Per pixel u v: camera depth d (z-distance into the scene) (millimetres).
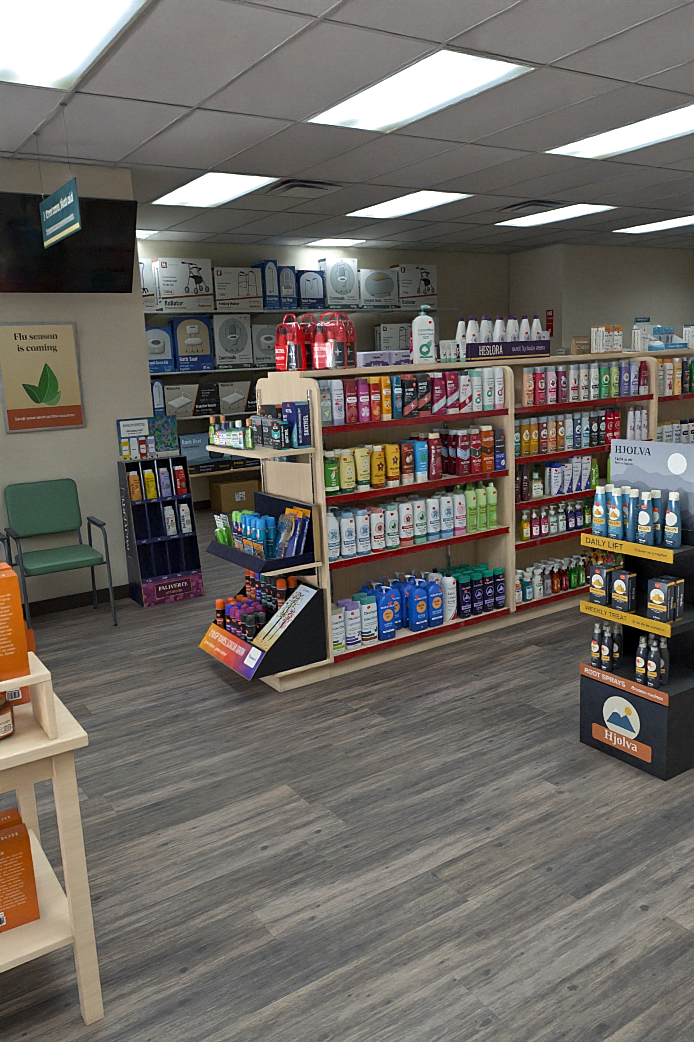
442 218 7911
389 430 4400
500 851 2623
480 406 4375
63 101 3943
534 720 3533
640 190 6980
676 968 2103
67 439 5347
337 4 3009
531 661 4201
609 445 4962
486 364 4513
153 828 2849
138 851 2719
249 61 3551
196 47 3367
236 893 2479
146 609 5427
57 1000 2096
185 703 3887
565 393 4721
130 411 5549
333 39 3352
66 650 4706
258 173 5653
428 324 4306
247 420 3823
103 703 3934
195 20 3104
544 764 3157
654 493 2943
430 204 7112
